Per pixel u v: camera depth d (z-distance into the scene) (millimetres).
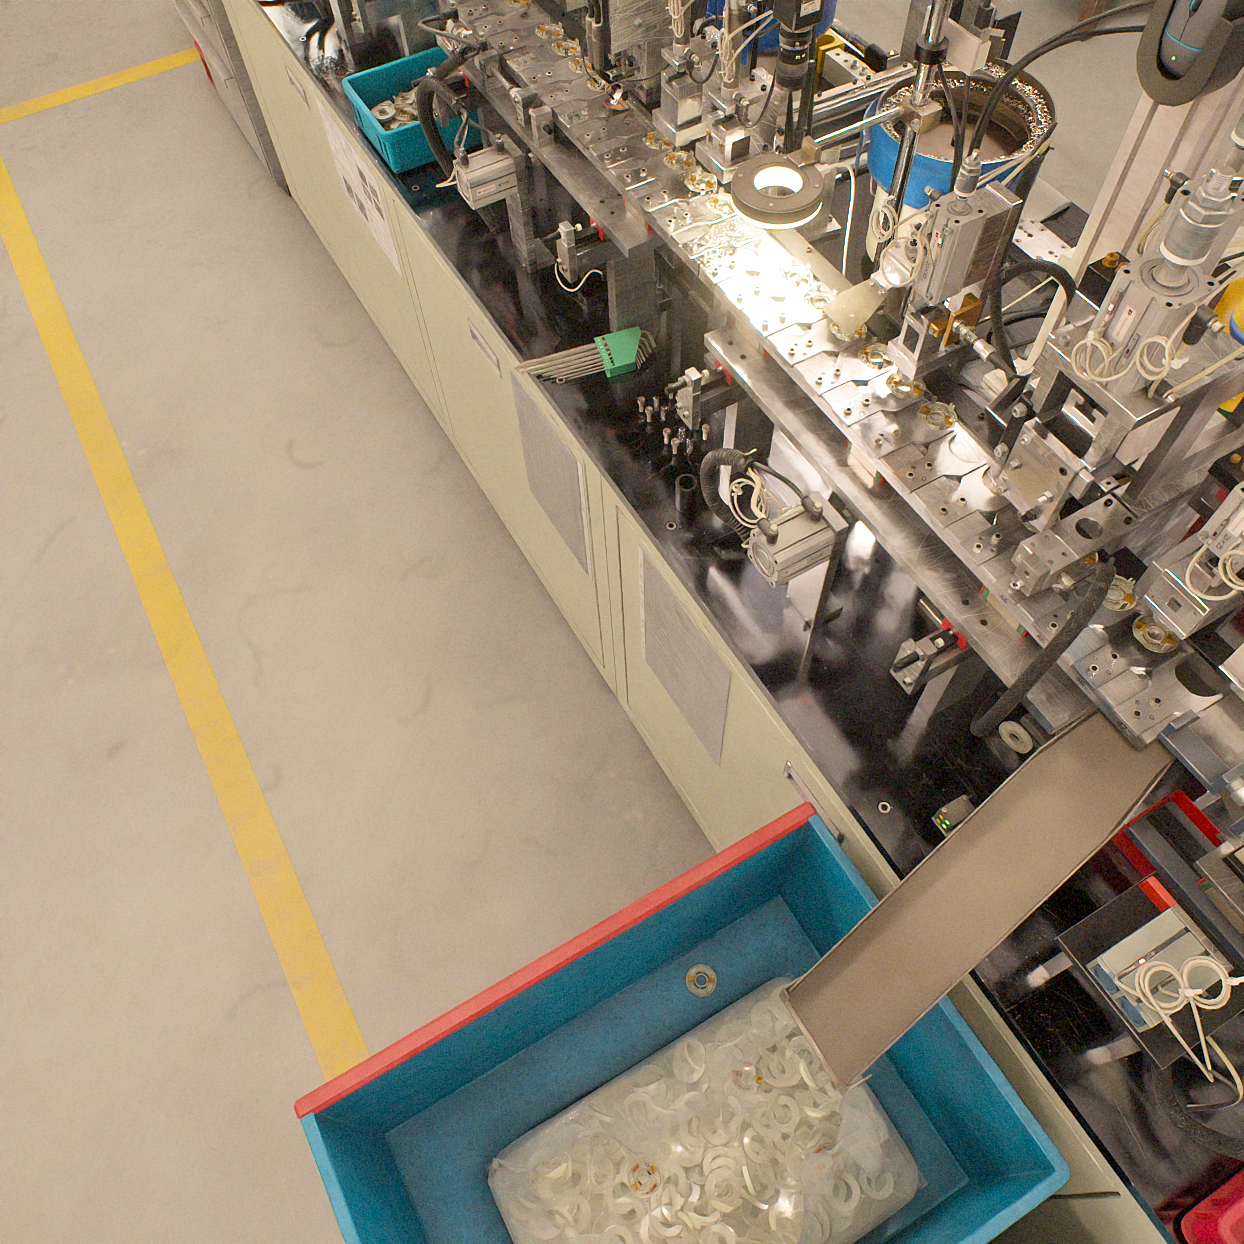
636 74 1254
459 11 1441
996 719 872
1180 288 699
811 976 986
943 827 965
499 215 1570
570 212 1592
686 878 1064
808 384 1040
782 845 1133
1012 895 933
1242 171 690
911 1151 1190
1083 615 816
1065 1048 939
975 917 940
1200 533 750
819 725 1118
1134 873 1022
